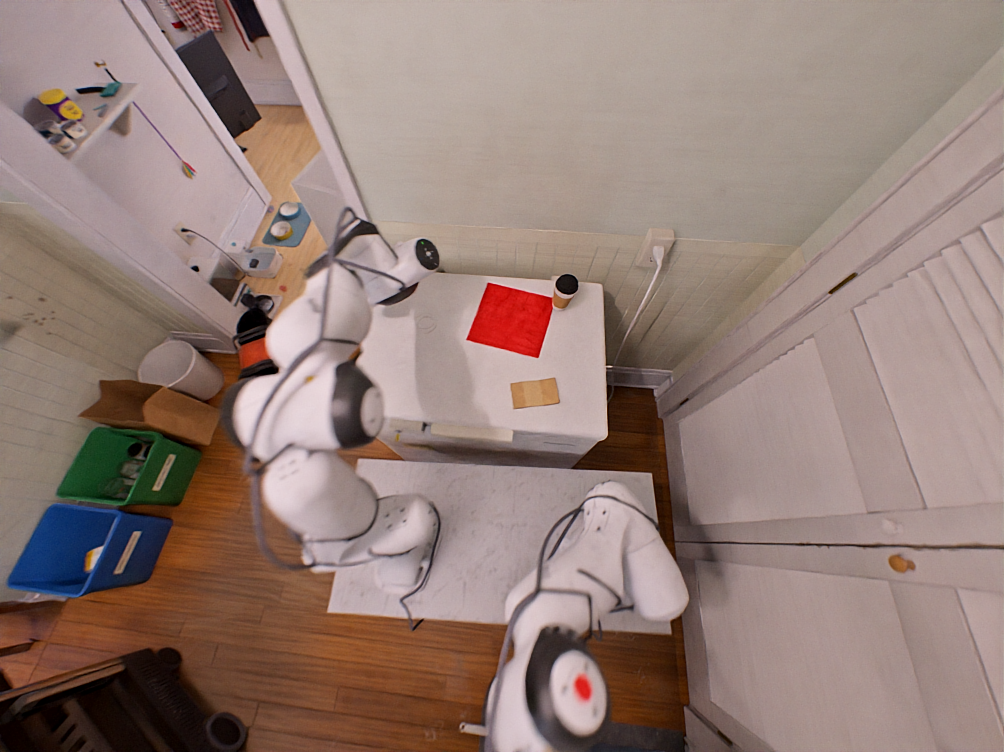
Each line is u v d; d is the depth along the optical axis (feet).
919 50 1.938
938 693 1.938
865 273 2.579
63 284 4.639
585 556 1.872
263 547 1.610
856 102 2.190
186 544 5.244
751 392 3.758
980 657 1.796
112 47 4.934
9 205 3.721
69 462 4.866
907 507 2.181
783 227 3.064
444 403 3.116
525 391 3.115
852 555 2.500
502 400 3.117
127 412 5.377
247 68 9.164
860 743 2.359
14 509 4.336
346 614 4.847
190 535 5.295
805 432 3.045
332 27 2.118
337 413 1.439
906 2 1.778
